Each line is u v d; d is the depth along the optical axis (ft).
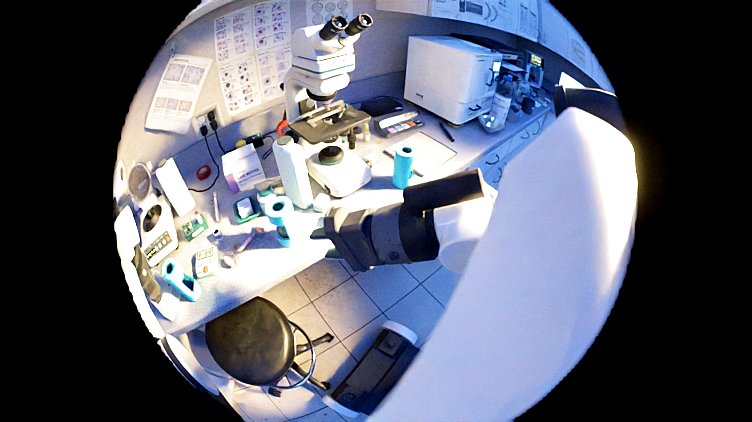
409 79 3.345
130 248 0.628
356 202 2.248
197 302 1.447
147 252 1.422
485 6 2.578
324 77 1.582
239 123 2.704
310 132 1.942
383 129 2.947
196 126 2.324
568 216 0.192
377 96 3.858
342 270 4.978
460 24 3.968
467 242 0.795
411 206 0.967
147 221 1.592
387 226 1.043
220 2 1.160
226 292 1.564
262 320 2.285
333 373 3.475
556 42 3.793
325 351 3.774
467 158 2.757
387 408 0.166
